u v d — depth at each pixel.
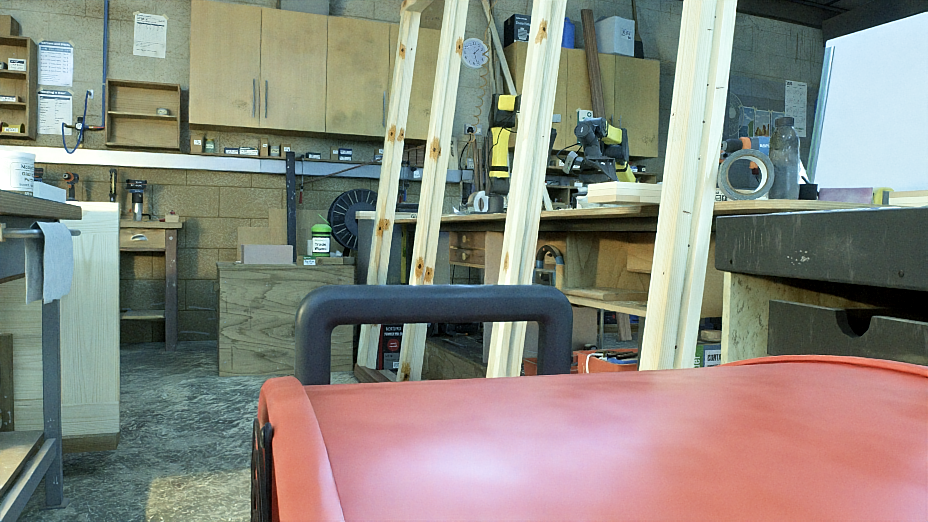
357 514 0.122
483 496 0.132
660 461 0.151
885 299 0.963
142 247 4.390
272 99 4.715
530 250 2.154
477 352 3.278
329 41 4.838
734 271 0.899
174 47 4.760
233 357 3.724
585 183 5.904
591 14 5.616
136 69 4.678
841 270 0.690
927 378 0.233
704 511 0.132
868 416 0.187
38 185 1.574
